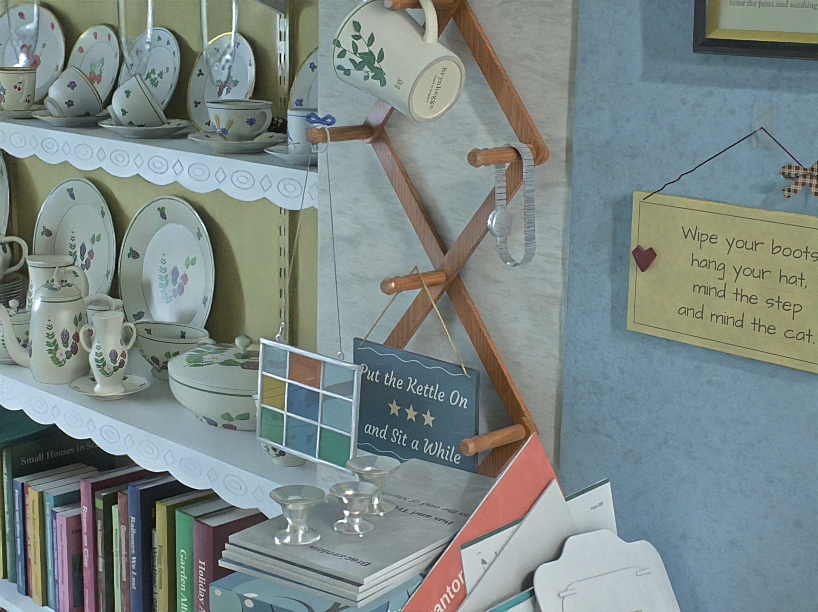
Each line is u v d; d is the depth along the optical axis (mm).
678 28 1215
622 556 1234
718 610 1269
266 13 2194
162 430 2024
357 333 1561
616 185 1283
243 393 1978
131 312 2493
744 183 1191
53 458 2500
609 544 1227
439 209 1448
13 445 2410
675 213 1232
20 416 2512
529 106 1347
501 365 1404
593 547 1208
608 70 1272
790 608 1216
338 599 1034
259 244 2283
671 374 1269
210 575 2066
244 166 1926
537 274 1368
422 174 1458
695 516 1272
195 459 1941
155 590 2180
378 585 1044
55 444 2498
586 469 1353
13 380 2261
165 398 2176
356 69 1351
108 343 2151
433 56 1312
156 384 2248
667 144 1239
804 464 1187
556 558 1190
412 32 1336
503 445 1405
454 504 1180
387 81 1328
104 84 2484
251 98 2247
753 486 1225
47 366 2224
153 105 2150
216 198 2345
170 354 2238
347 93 1520
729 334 1211
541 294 1368
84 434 2130
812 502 1187
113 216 2564
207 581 2071
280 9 2138
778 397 1196
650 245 1255
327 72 1537
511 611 1115
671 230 1237
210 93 2281
